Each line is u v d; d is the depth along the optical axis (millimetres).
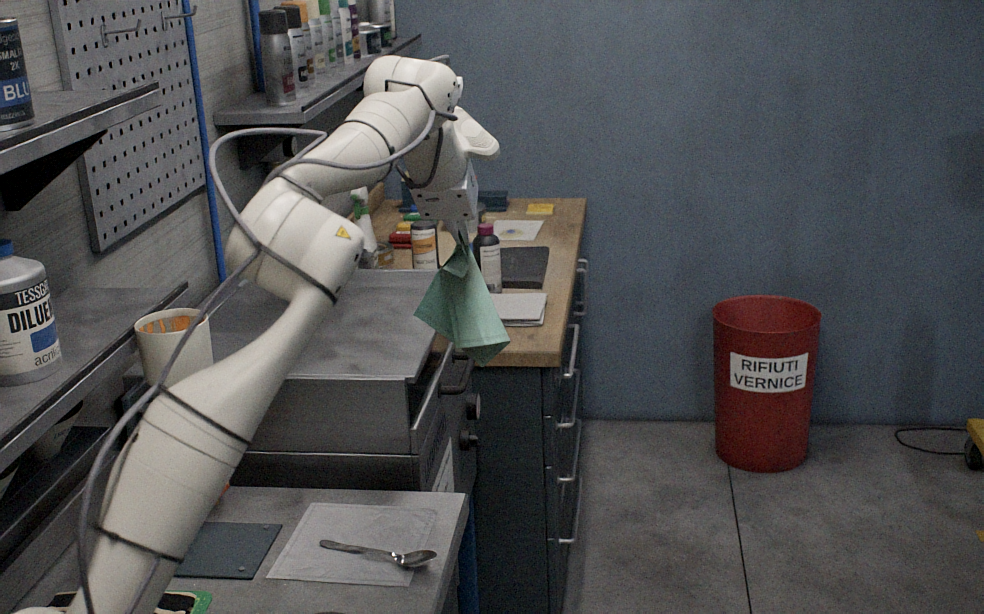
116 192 1830
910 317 3694
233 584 1525
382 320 2006
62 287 1690
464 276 1585
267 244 938
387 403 1770
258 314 2066
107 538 883
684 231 3695
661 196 3664
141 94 1518
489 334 1582
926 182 3535
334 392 1776
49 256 1652
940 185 3532
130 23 1880
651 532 3254
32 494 1382
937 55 3398
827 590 2947
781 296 3662
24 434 1230
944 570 3009
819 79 3469
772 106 3516
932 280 3642
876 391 3800
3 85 1284
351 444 1805
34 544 1544
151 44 1961
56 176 1509
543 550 2556
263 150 2417
